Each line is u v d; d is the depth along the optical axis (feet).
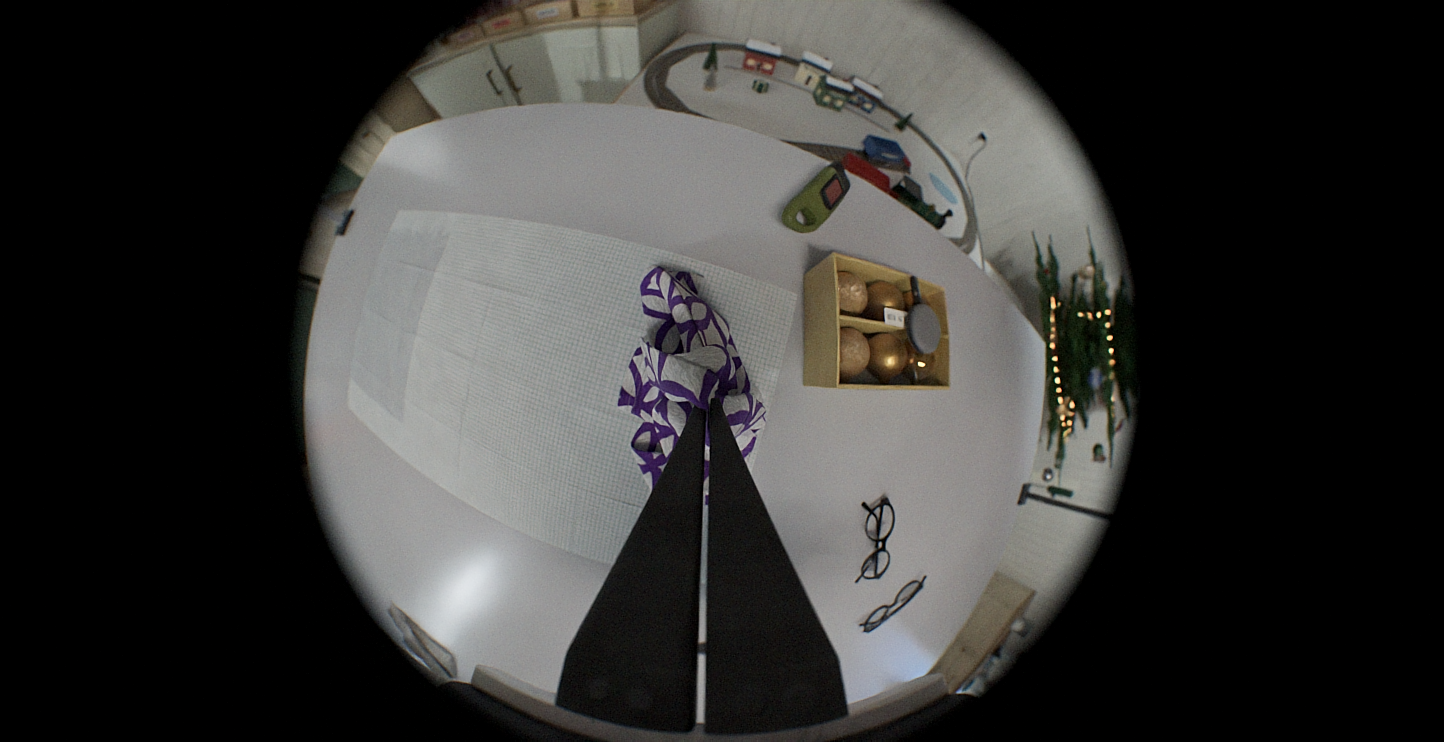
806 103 1.902
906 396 0.936
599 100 2.200
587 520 0.738
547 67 1.550
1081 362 1.425
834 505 0.865
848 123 1.966
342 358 0.531
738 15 1.492
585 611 0.701
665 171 0.840
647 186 0.828
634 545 0.166
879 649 0.883
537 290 0.756
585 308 0.778
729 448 0.270
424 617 0.490
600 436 0.765
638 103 1.641
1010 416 1.104
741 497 0.210
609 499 0.755
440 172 0.679
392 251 0.627
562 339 0.763
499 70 1.376
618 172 0.815
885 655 0.891
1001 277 3.748
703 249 0.843
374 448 0.567
